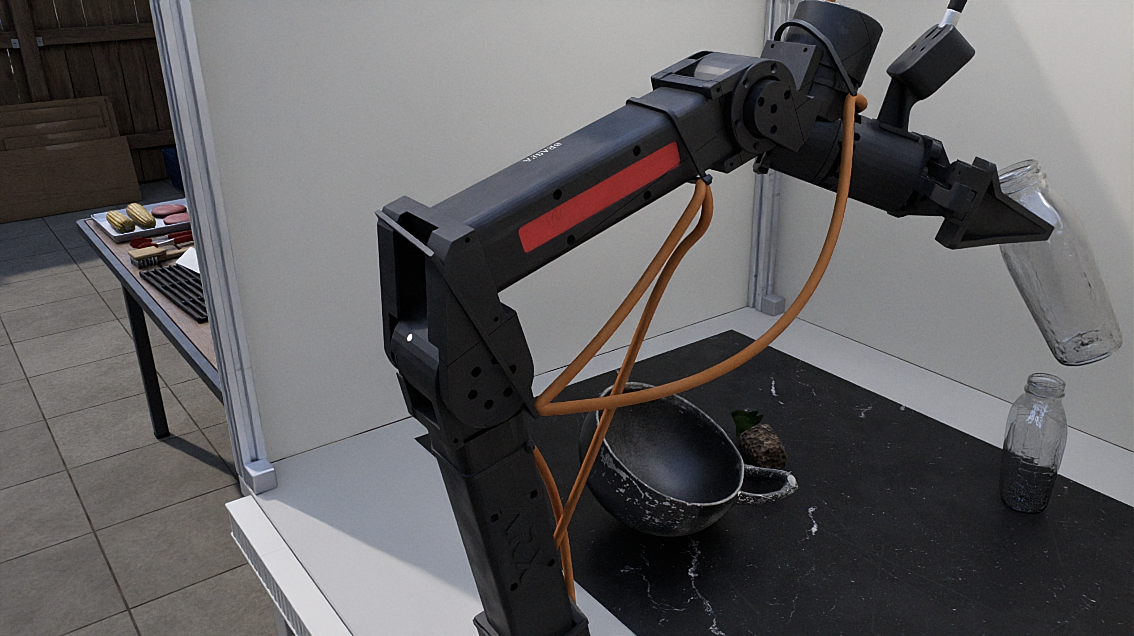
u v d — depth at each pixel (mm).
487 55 1134
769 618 863
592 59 1228
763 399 1262
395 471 1109
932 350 1327
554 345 1345
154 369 2928
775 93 585
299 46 997
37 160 5378
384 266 545
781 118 596
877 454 1128
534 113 1201
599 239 1333
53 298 4187
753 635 843
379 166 1095
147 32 5743
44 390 3340
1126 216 1067
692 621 861
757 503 960
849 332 1444
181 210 2815
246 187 1010
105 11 5607
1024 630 844
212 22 938
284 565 952
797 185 1457
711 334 1468
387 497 1058
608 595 896
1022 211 627
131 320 2842
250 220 1024
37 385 3378
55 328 3867
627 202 558
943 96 1217
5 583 2346
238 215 1014
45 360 3577
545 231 531
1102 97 1057
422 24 1072
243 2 950
